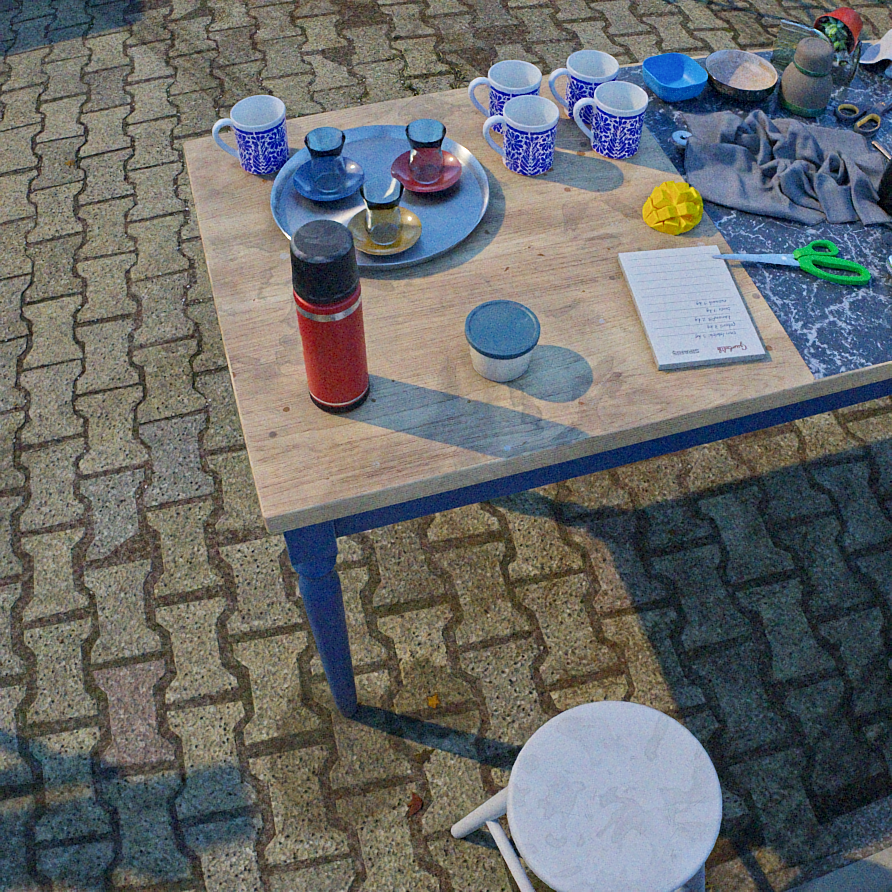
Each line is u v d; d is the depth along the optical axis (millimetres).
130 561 2039
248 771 1795
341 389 1245
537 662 1926
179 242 2573
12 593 1989
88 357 2348
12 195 2696
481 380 1318
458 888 1677
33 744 1806
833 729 1839
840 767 1795
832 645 1941
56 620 1959
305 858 1703
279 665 1914
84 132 2859
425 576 2027
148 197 2675
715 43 3143
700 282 1408
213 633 1949
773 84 1644
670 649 1938
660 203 1471
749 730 1841
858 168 1515
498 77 1588
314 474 1234
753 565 2043
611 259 1448
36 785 1763
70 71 3050
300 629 1960
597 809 1320
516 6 3244
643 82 1706
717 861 1705
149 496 2127
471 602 1995
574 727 1385
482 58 3054
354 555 2052
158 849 1703
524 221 1492
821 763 1801
